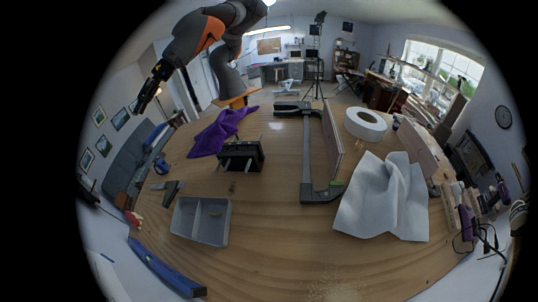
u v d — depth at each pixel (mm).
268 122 441
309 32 1908
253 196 290
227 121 396
